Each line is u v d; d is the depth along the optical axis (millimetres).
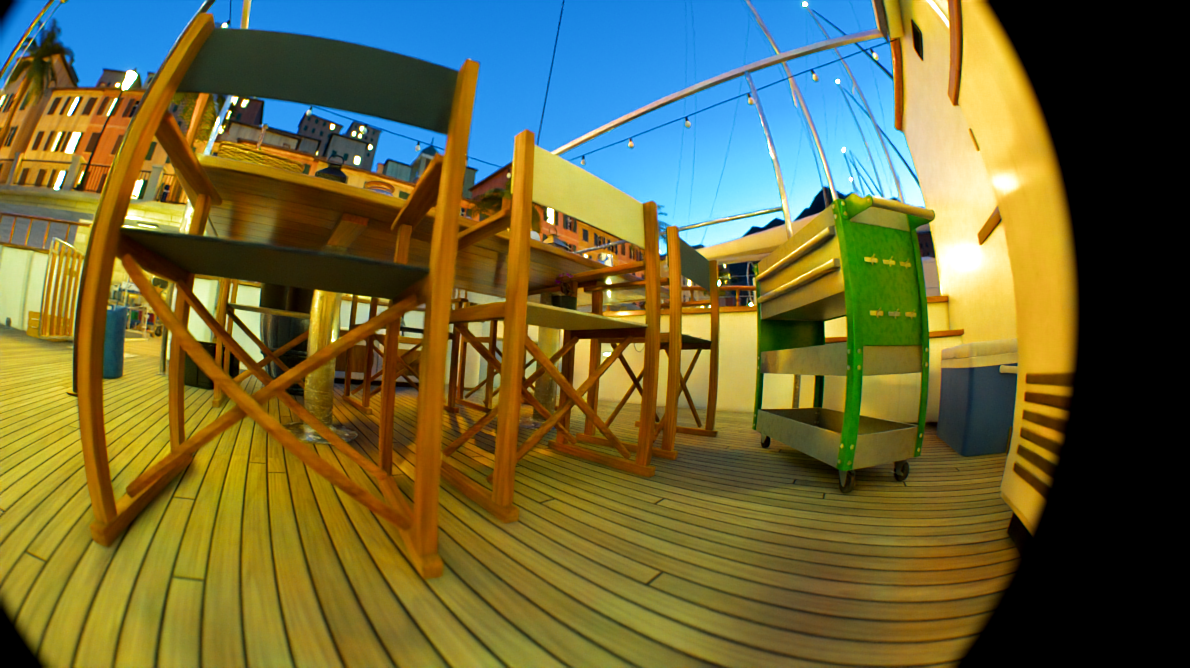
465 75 526
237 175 662
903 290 521
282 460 785
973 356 386
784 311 1002
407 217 784
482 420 1006
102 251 256
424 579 409
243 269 536
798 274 893
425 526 439
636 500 744
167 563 243
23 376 436
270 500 548
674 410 1118
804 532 430
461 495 762
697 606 317
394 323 799
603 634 294
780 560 368
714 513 616
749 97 1585
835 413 946
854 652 104
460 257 1373
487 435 1441
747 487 738
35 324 1053
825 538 379
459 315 897
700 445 1269
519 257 710
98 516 203
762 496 658
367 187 1040
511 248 735
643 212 1062
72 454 319
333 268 507
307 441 992
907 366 498
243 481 592
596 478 924
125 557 198
